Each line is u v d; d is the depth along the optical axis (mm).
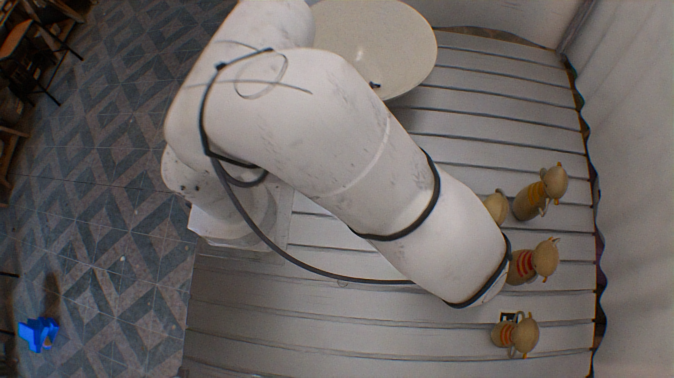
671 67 339
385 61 740
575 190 638
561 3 606
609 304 526
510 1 678
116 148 1724
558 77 727
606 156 595
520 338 445
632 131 493
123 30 2053
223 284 641
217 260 656
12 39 1424
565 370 527
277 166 193
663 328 353
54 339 1408
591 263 598
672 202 378
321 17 696
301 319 612
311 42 284
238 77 190
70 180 1698
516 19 726
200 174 414
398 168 220
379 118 201
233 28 244
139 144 1714
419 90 735
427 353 574
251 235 594
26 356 1376
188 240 1527
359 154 196
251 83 182
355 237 650
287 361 589
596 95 614
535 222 627
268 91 175
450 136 703
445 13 745
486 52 761
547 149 682
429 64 624
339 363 582
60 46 2041
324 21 704
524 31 747
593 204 991
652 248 415
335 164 193
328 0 679
